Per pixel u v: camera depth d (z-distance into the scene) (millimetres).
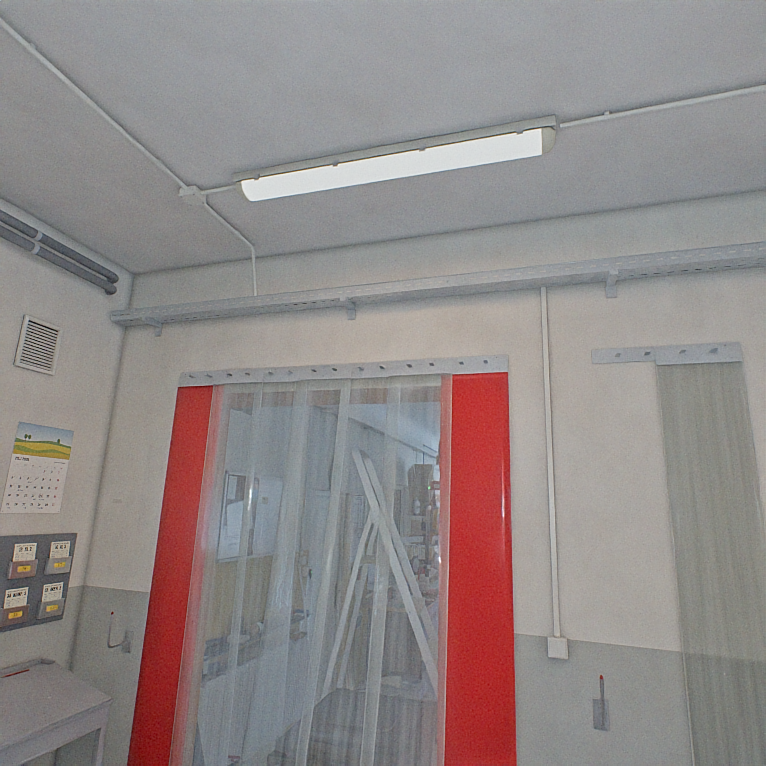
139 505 2686
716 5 1340
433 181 2104
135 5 1402
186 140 1921
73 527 2638
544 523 2047
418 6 1374
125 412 2864
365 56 1532
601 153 1903
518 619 1995
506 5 1361
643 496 1959
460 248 2448
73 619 2618
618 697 1834
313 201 2276
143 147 1951
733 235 2076
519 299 2297
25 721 1966
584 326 2178
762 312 1978
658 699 1796
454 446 2219
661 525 1917
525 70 1559
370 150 1917
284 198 2262
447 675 2015
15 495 2355
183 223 2499
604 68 1541
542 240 2328
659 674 1812
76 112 1802
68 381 2642
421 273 2483
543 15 1385
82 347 2730
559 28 1420
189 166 2070
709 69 1531
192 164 2057
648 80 1578
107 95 1720
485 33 1444
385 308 2500
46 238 2469
